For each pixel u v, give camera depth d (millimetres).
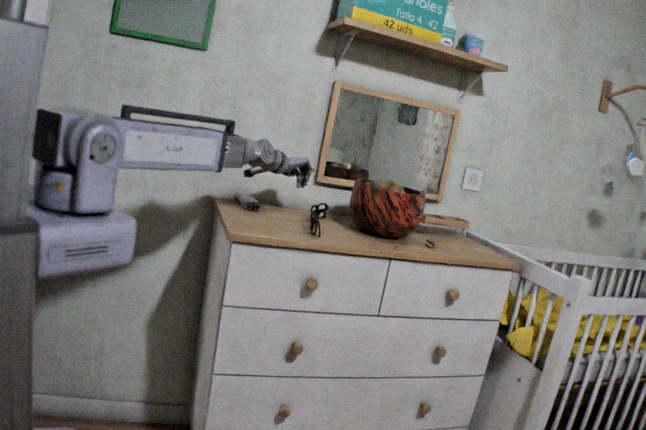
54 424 1534
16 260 706
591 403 1466
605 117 2112
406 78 1768
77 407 1597
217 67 1554
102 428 1591
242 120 1613
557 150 2053
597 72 2051
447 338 1506
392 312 1422
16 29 645
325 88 1681
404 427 1525
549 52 1948
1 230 674
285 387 1359
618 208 2246
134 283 1598
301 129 1682
